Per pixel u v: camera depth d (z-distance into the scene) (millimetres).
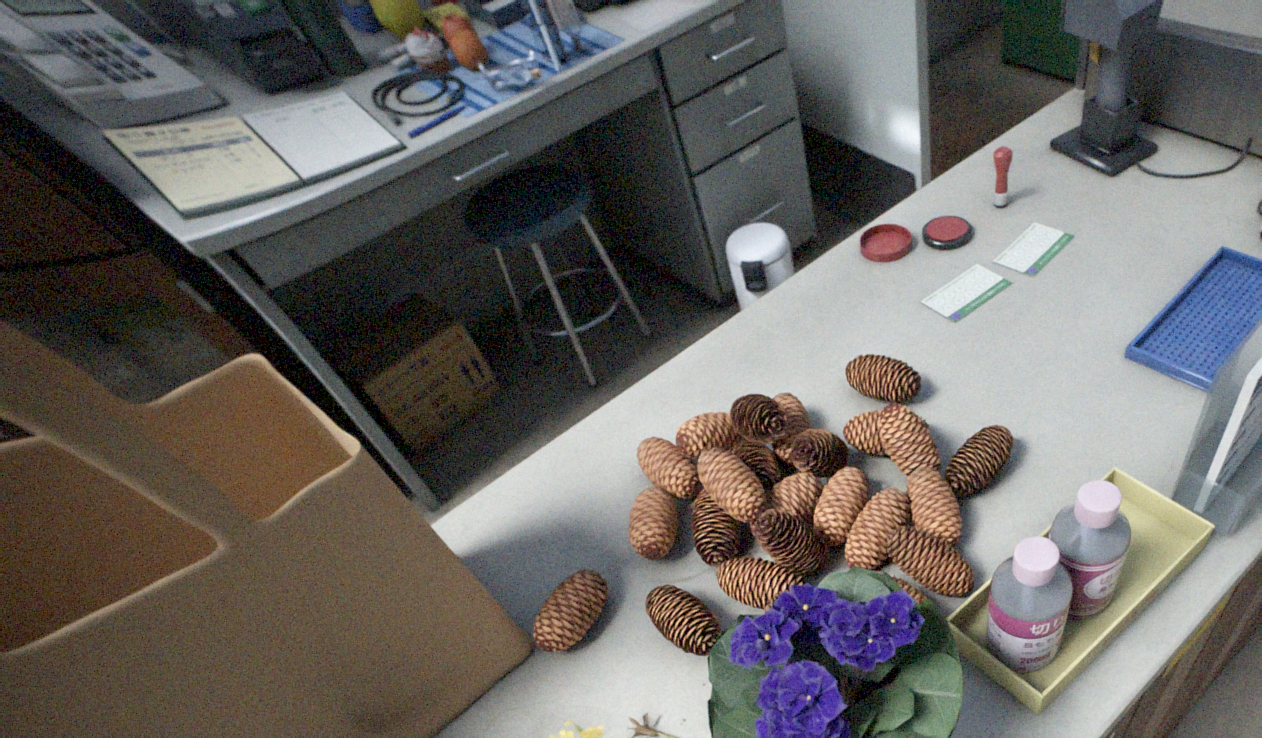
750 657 436
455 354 2018
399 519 509
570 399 2135
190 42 1670
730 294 2279
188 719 474
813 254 2388
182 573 429
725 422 738
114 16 1634
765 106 1926
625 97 1699
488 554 733
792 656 482
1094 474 717
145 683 447
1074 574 581
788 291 905
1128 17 854
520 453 2040
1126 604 637
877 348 838
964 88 2867
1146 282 855
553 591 658
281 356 1993
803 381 821
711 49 1776
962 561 641
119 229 1399
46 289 1384
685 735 614
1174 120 1001
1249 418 610
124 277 1412
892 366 766
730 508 658
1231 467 671
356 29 1721
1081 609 616
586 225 1942
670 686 639
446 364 2013
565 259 2137
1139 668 609
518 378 2204
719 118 1891
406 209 1517
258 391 544
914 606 480
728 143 1949
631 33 1658
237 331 1530
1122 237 902
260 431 557
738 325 880
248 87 1598
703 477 671
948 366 812
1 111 1624
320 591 494
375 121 1506
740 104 1910
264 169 1423
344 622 518
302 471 592
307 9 1561
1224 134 970
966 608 624
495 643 631
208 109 1550
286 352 1996
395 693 582
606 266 2043
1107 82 926
